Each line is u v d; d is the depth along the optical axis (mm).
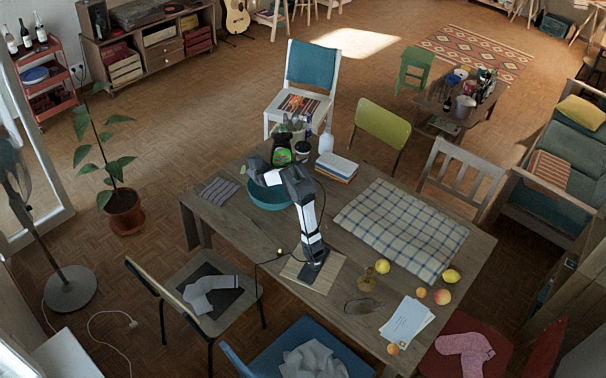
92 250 2588
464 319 1893
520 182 2699
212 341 1776
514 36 5617
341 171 2046
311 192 1525
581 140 3114
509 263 2692
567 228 2525
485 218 2984
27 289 2330
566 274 2191
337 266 1719
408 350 1471
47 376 1159
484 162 2168
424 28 5490
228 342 2214
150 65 3964
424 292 1609
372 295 1637
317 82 3178
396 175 3272
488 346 1785
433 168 3359
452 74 3613
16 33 3102
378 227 1865
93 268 2490
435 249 1793
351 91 4142
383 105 3991
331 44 4906
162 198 2960
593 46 5758
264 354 1733
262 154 2222
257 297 1923
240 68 4370
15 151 1788
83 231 2694
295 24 5293
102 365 2049
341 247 1804
